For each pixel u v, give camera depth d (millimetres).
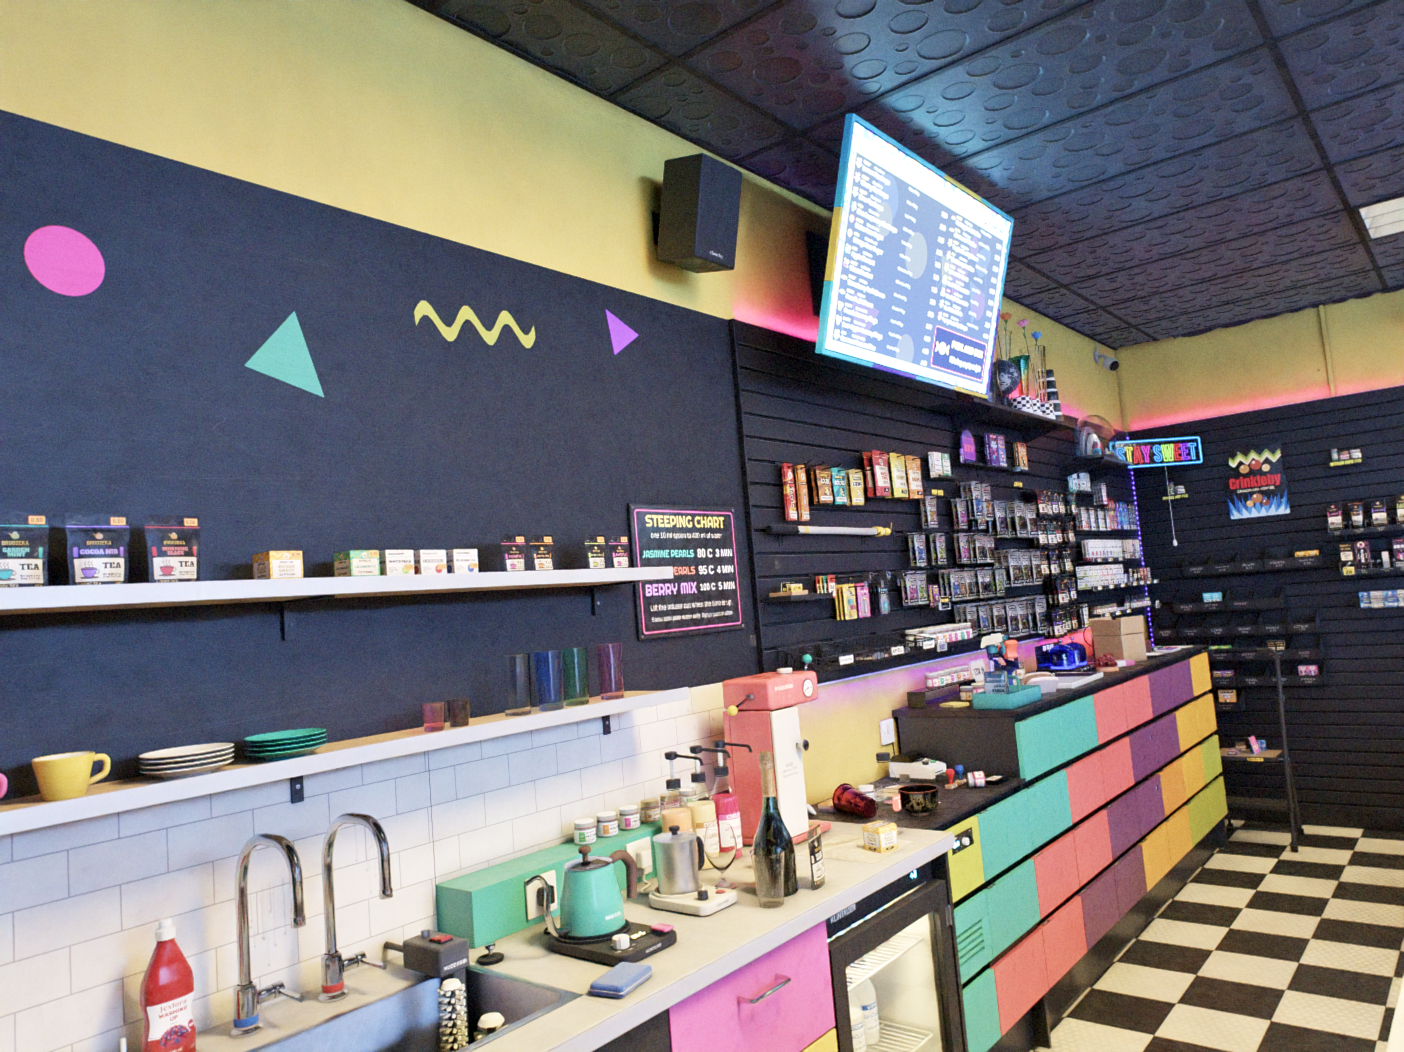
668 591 2772
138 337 1762
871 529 3609
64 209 1694
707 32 2550
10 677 1555
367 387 2111
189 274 1845
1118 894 3944
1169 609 6301
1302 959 3881
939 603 3892
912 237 3301
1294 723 5860
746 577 3086
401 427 2165
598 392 2663
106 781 1641
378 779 2014
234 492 1862
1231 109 3239
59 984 1552
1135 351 6469
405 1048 1793
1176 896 4732
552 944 1943
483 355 2369
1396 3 2703
